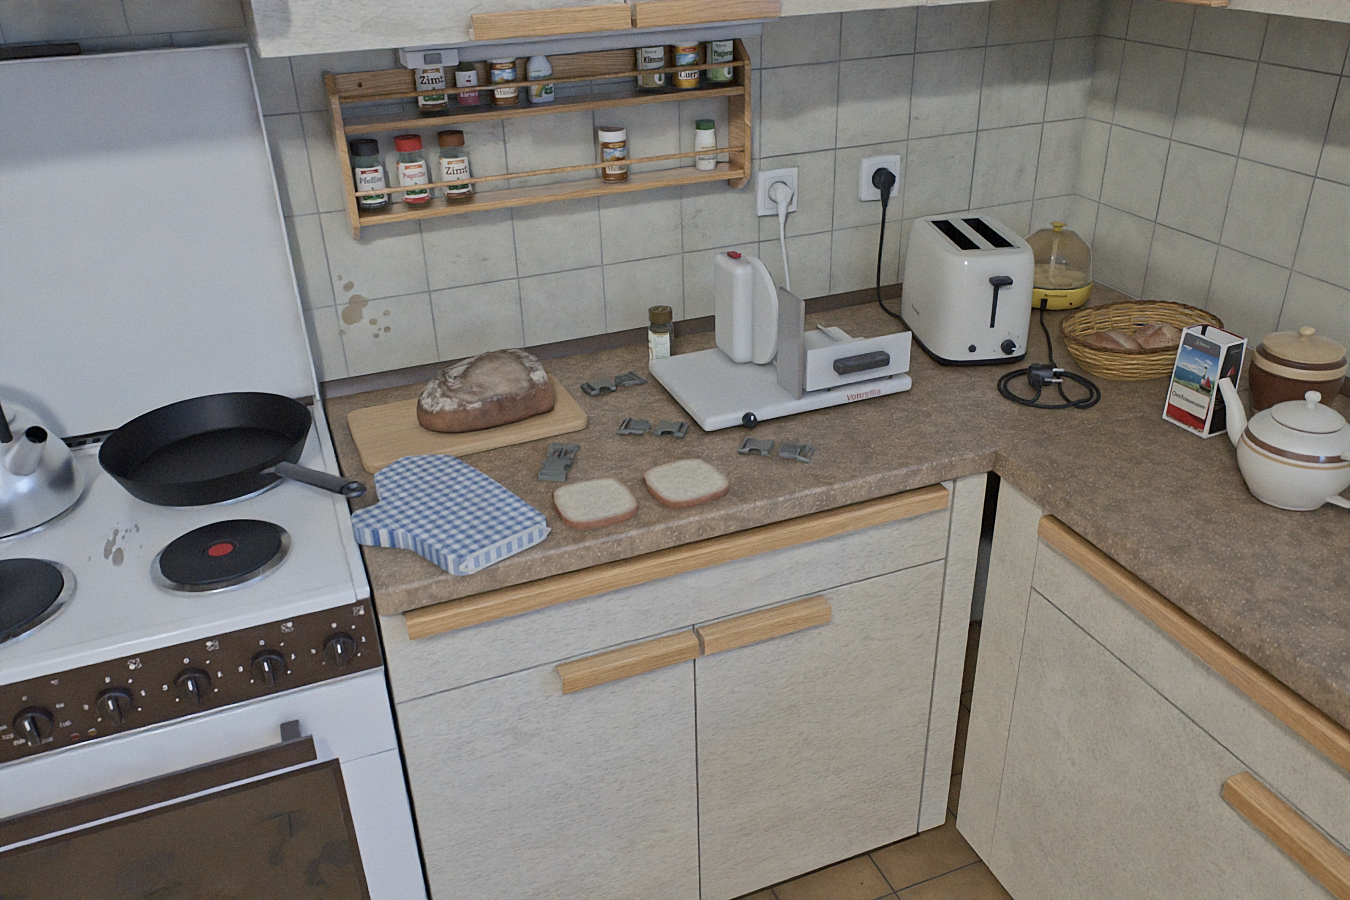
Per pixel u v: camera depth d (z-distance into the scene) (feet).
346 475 5.150
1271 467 4.537
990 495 8.183
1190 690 4.407
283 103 5.254
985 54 6.542
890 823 6.278
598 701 5.063
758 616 5.153
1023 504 5.210
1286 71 5.625
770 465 5.116
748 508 4.812
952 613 5.697
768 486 4.944
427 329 6.005
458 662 4.676
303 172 5.421
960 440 5.282
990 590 5.617
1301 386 5.171
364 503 4.912
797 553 5.120
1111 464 5.034
